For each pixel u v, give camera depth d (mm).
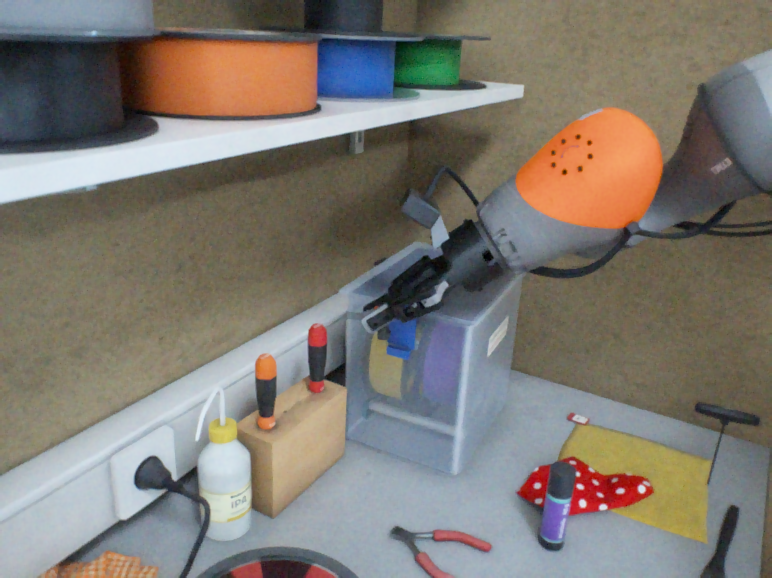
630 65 1043
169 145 465
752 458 1013
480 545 806
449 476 939
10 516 636
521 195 733
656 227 782
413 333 879
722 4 959
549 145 742
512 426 1063
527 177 737
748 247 1028
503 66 1146
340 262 1163
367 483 916
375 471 941
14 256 643
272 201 964
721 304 1071
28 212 646
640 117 1057
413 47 932
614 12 1034
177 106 569
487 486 922
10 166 377
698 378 1122
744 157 660
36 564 671
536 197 723
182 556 777
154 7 719
